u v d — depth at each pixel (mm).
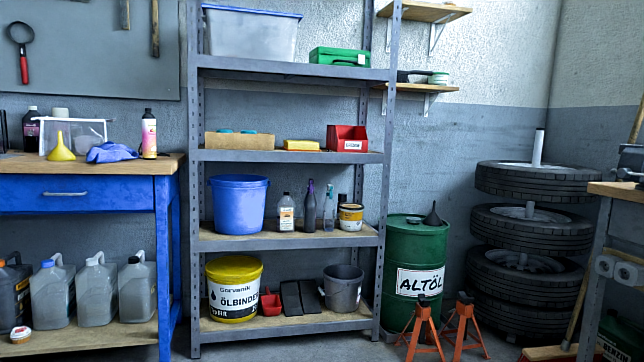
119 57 1823
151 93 1880
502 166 1931
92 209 1473
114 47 1812
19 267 1705
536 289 1876
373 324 1939
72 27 1761
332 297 1988
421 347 1925
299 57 2031
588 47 2158
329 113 2121
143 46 1839
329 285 1986
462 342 1823
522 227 1868
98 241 1957
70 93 1802
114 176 1471
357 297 2008
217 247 1697
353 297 1985
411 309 1984
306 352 1842
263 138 1727
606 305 2053
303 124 2098
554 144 2375
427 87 2010
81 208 1464
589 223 1922
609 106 2036
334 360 1789
